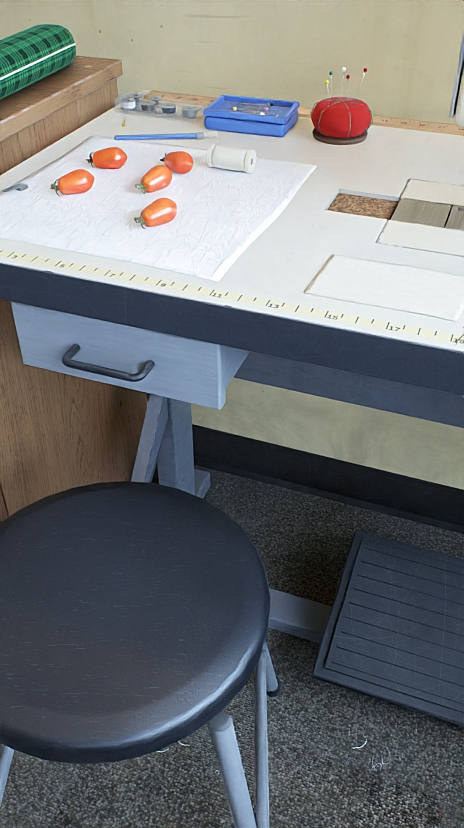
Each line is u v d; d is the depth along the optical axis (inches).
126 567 30.64
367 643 45.24
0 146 36.42
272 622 49.35
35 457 45.88
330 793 42.24
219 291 25.95
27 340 29.89
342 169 34.86
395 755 43.94
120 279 26.65
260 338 25.42
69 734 25.27
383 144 37.48
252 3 41.06
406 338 23.65
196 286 26.22
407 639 45.19
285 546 56.47
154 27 43.71
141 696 26.16
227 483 61.78
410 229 29.83
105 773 43.13
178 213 30.99
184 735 26.24
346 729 45.19
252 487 61.41
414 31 39.06
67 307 27.71
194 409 60.38
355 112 36.60
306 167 34.96
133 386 29.29
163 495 33.87
